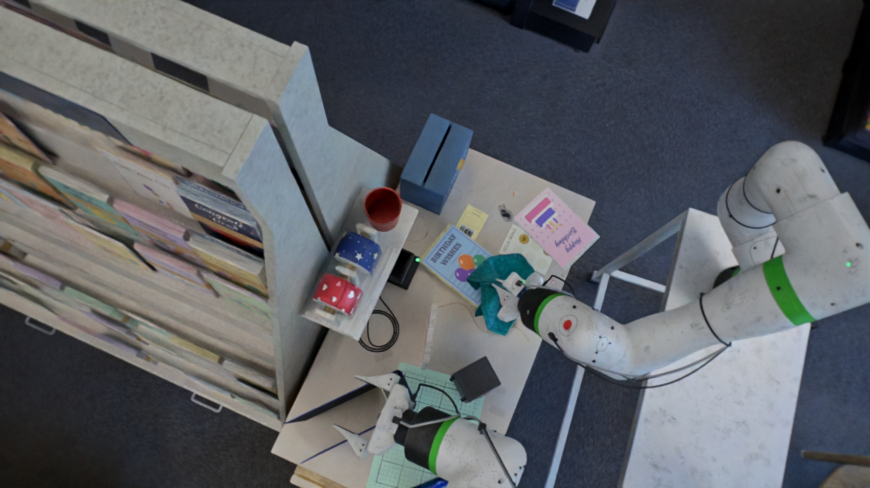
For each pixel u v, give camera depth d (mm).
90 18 739
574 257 1656
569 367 2505
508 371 1581
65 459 2345
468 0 2883
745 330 1139
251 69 732
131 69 726
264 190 802
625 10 2905
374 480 1504
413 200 1646
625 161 2726
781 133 2790
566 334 1227
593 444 2438
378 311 1604
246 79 729
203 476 2351
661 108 2794
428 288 1623
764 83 2846
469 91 2774
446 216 1671
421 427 1093
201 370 1858
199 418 2400
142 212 1085
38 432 2363
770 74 2858
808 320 1091
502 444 1047
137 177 1032
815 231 1044
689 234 1681
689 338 1203
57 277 1636
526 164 2703
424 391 1558
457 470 1046
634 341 1261
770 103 2823
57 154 1136
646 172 2718
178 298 1451
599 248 2627
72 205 1249
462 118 2742
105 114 711
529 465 2410
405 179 1524
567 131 2748
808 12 2945
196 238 1078
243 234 1022
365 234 1252
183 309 1498
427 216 1669
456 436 1066
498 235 1665
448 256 1625
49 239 1460
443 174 1531
